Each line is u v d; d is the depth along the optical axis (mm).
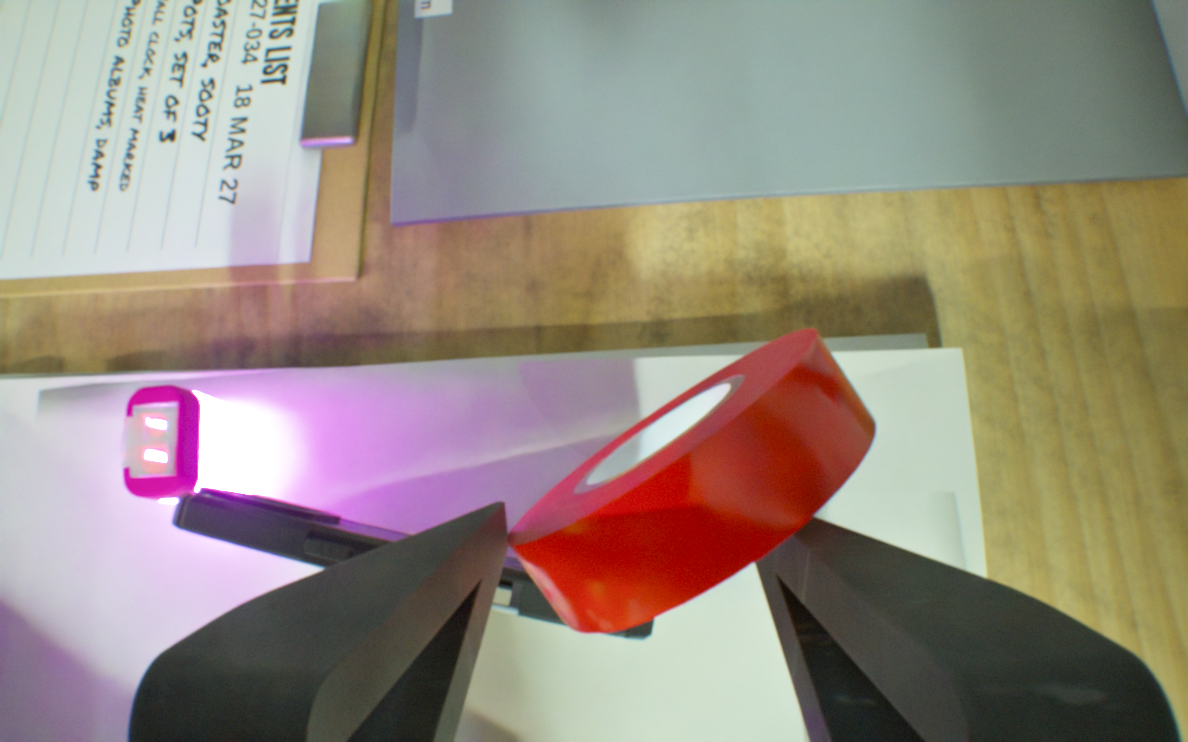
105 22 409
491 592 134
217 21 401
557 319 348
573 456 303
